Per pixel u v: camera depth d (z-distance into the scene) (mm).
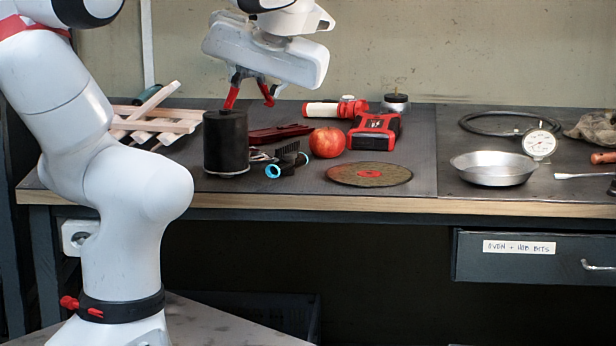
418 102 2776
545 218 2223
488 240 2233
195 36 2721
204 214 2247
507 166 2307
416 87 2759
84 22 1563
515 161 2300
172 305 2163
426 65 2733
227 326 2088
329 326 3067
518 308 3021
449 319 3043
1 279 2399
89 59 2756
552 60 2715
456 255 2251
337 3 2672
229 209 2240
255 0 1887
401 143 2471
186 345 2021
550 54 2708
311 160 2362
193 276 3014
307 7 1991
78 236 2284
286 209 2207
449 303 3022
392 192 2200
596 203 2174
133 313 1863
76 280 3033
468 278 2272
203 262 2995
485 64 2726
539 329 3047
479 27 2685
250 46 2066
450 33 2695
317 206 2201
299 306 2797
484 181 2206
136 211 1741
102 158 1766
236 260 2989
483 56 2717
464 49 2711
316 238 2952
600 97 2751
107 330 1858
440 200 2185
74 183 1782
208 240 2966
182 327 2082
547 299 3005
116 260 1820
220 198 2201
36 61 1586
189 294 2794
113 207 1755
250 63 2085
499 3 2657
